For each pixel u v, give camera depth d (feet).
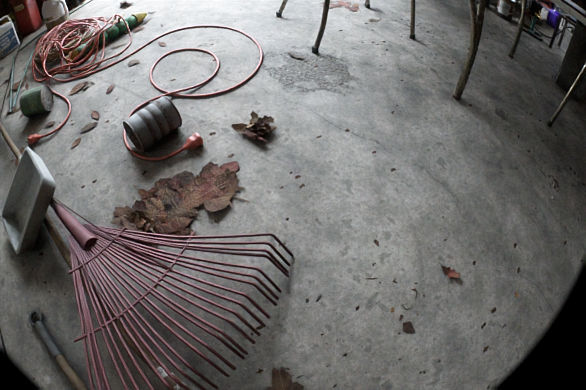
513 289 1.521
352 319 1.608
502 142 2.635
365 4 5.108
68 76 3.727
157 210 2.203
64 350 1.317
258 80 3.408
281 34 4.227
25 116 2.996
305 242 2.034
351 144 2.688
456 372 1.191
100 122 2.977
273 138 2.761
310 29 4.347
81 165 2.544
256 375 1.367
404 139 2.715
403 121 2.893
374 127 2.838
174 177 2.447
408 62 3.715
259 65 3.589
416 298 1.654
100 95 3.331
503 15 5.558
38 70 3.796
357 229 2.086
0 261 1.710
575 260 1.485
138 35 4.460
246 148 2.681
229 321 1.376
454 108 3.040
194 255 1.966
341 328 1.571
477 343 1.304
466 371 1.173
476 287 1.619
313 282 1.816
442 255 1.858
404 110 3.014
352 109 3.030
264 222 2.159
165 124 2.616
